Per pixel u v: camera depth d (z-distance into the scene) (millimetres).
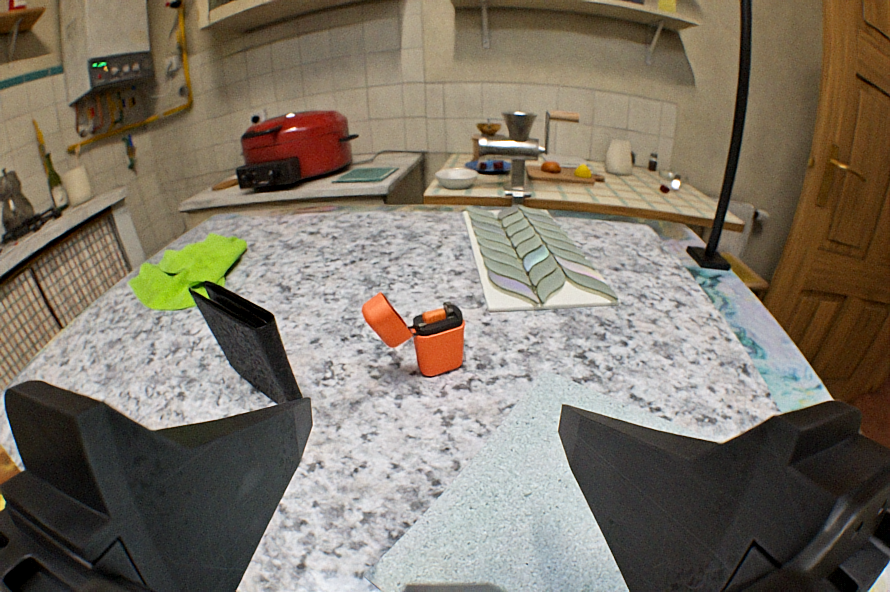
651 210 829
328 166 1091
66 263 797
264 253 535
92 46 758
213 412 265
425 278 443
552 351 323
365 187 990
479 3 984
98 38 768
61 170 973
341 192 1008
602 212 861
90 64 792
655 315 360
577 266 428
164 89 1327
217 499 56
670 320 351
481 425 258
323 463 231
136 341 348
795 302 756
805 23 661
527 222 553
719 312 359
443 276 445
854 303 672
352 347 338
